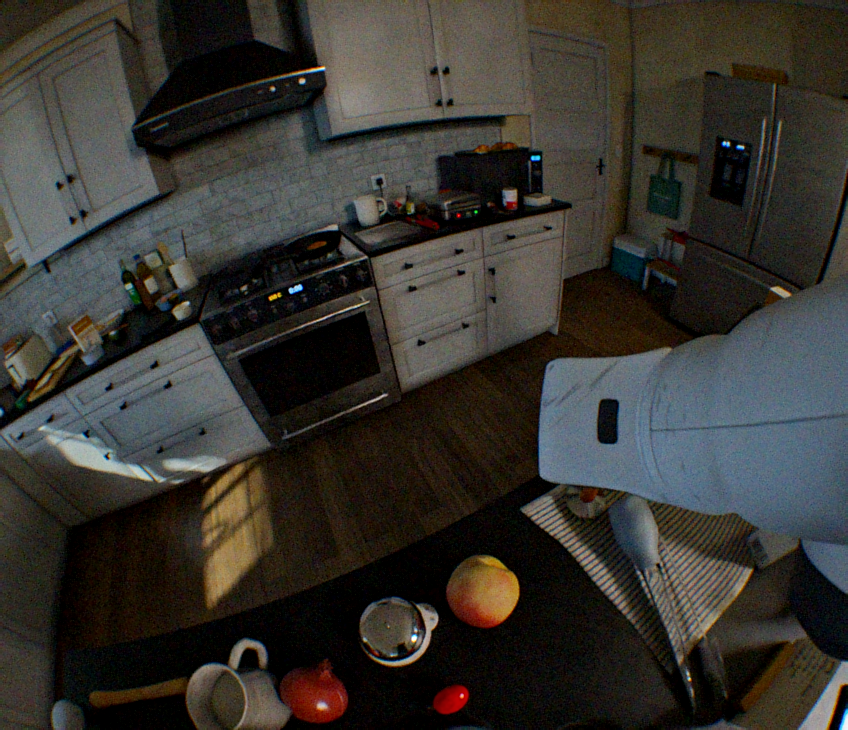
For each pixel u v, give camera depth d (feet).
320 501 4.938
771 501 0.208
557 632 0.997
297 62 3.131
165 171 3.820
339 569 4.042
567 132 6.920
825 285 0.178
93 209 3.053
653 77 6.021
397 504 4.770
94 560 3.953
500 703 0.825
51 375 3.281
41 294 3.710
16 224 2.395
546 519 1.383
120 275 4.471
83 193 2.848
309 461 5.591
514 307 6.407
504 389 6.345
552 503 1.439
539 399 6.008
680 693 0.666
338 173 5.458
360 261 4.496
